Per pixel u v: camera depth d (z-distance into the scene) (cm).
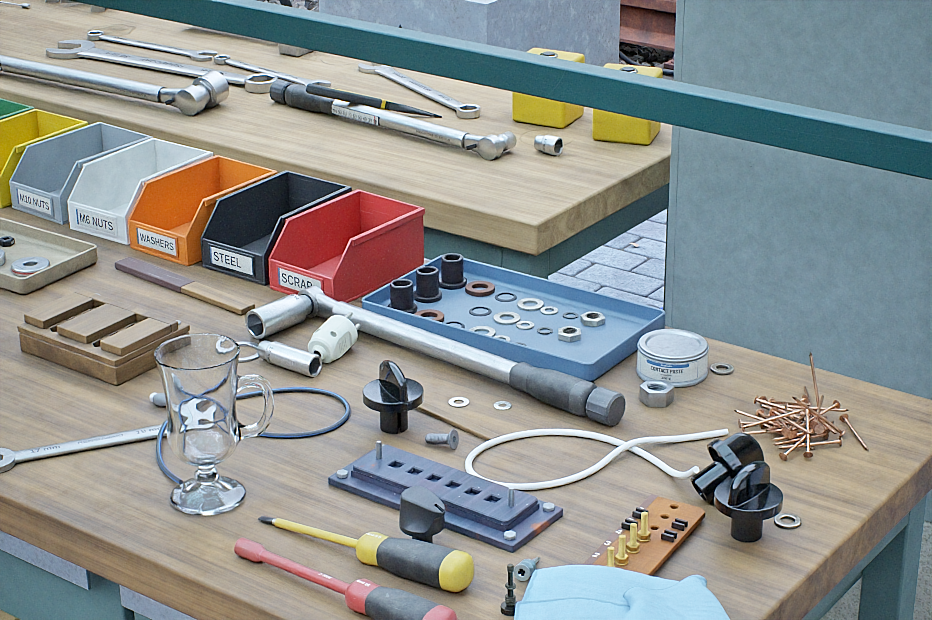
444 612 145.5
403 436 179.0
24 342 196.4
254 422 181.9
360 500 167.7
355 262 207.6
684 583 149.3
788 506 166.2
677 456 174.9
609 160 252.3
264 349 193.4
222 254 215.2
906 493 171.4
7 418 182.9
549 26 470.6
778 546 159.9
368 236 207.8
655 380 186.2
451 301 207.7
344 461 174.5
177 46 305.9
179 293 211.3
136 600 164.8
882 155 179.6
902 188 219.7
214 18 227.8
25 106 252.2
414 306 205.0
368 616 150.4
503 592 153.5
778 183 229.8
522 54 203.6
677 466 173.1
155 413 183.8
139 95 275.2
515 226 232.7
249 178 230.1
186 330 196.0
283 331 201.6
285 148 257.8
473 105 271.3
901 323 226.1
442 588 152.8
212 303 208.1
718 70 229.4
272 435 178.6
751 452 166.3
